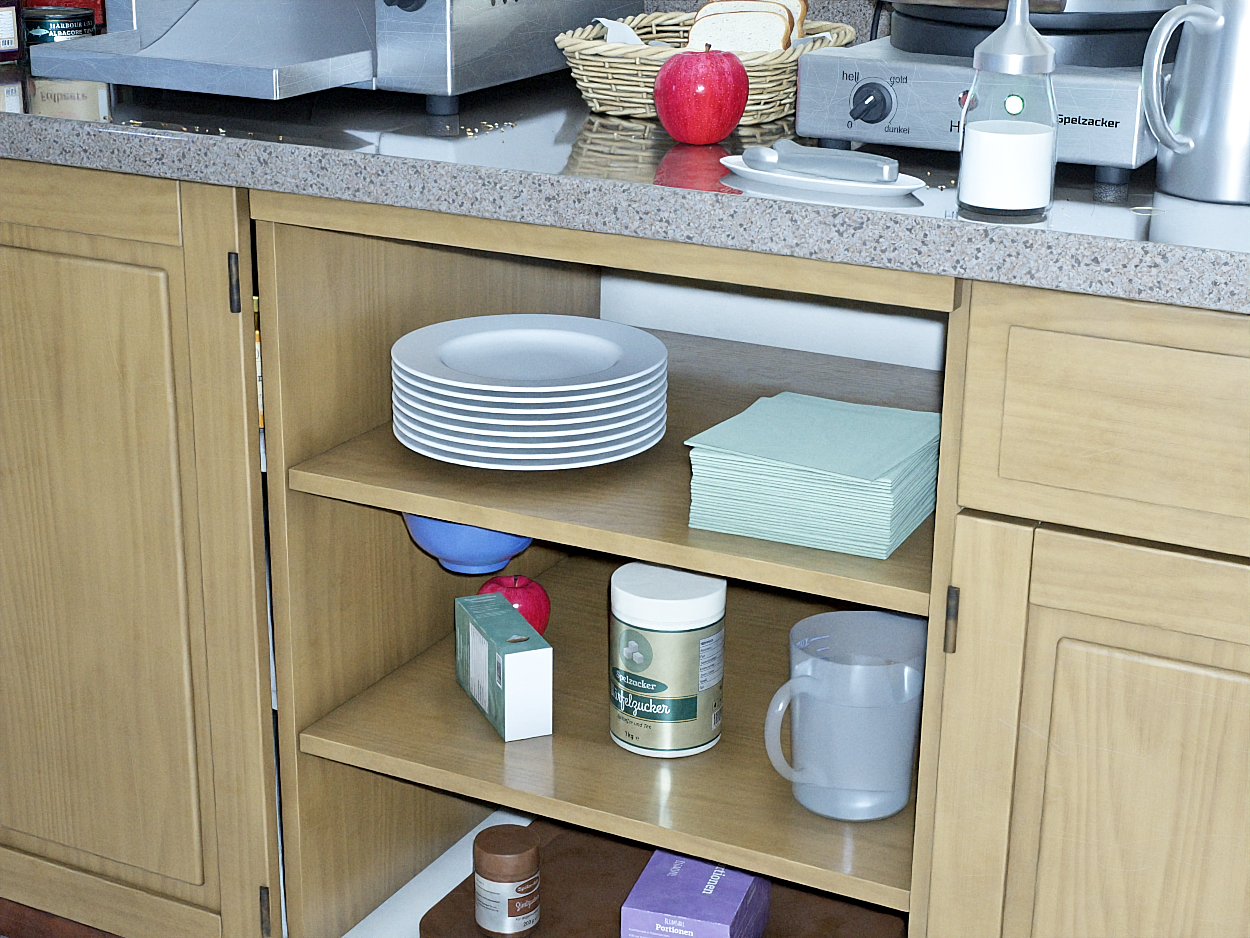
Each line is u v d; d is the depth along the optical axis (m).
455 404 1.725
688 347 2.166
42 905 2.050
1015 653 1.487
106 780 1.958
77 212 1.773
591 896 2.025
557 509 1.694
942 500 1.503
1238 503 1.378
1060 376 1.409
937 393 2.022
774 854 1.667
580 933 1.961
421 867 2.105
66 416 1.848
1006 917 1.562
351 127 1.705
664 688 1.800
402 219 1.625
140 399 1.802
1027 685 1.499
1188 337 1.365
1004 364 1.428
